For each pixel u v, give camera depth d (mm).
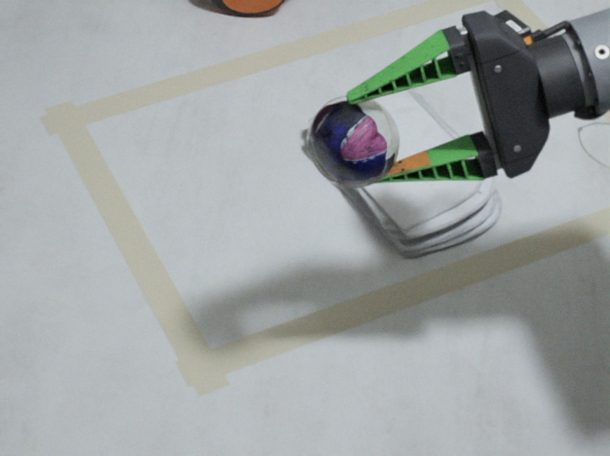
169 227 1487
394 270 1460
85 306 1408
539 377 1373
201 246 1471
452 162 1252
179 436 1307
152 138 1580
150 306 1412
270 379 1356
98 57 1671
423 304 1430
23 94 1620
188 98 1628
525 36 1243
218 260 1459
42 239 1467
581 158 1589
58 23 1711
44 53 1671
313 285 1441
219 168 1552
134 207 1505
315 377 1361
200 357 1370
